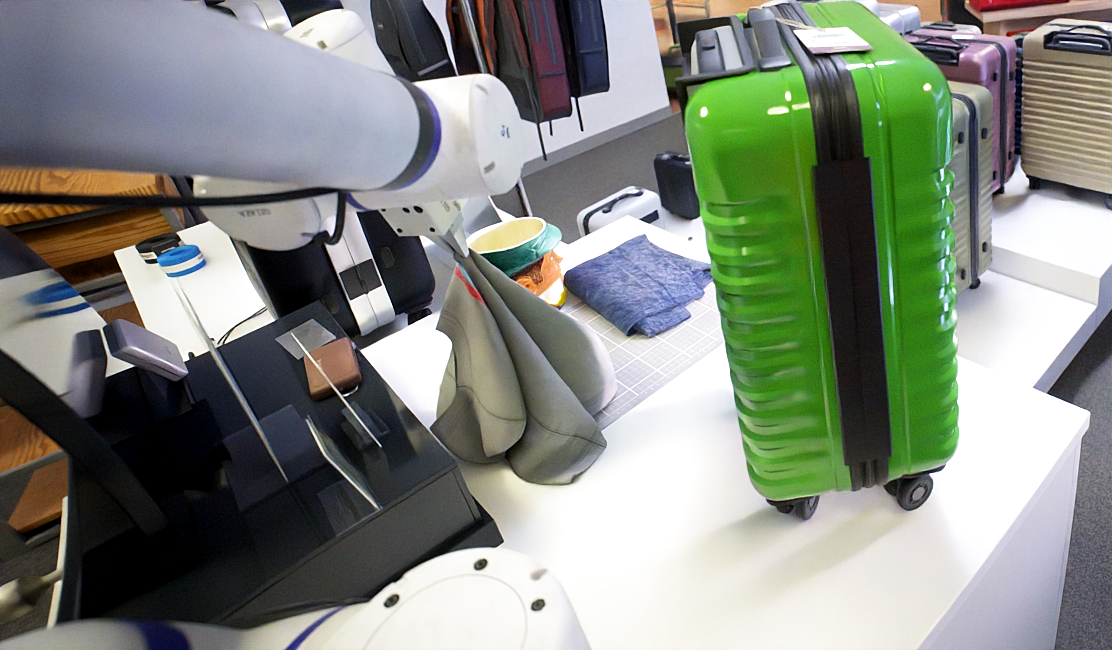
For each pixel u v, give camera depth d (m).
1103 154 2.646
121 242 2.095
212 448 0.813
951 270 0.670
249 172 0.368
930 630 0.684
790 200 0.603
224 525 0.710
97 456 0.614
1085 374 2.366
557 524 0.845
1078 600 1.657
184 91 0.297
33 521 2.209
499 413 0.856
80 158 0.286
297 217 0.554
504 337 0.881
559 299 1.244
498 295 0.873
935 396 0.719
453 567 0.471
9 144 0.266
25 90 0.255
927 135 0.601
